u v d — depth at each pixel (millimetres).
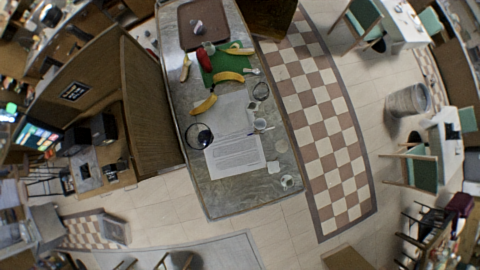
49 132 554
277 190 822
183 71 826
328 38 1928
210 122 840
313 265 1743
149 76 686
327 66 1900
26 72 991
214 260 1740
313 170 1822
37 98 428
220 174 825
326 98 1874
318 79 1888
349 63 1910
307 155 1832
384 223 1775
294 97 1871
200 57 686
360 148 1840
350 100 1876
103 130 813
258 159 831
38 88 462
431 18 1145
